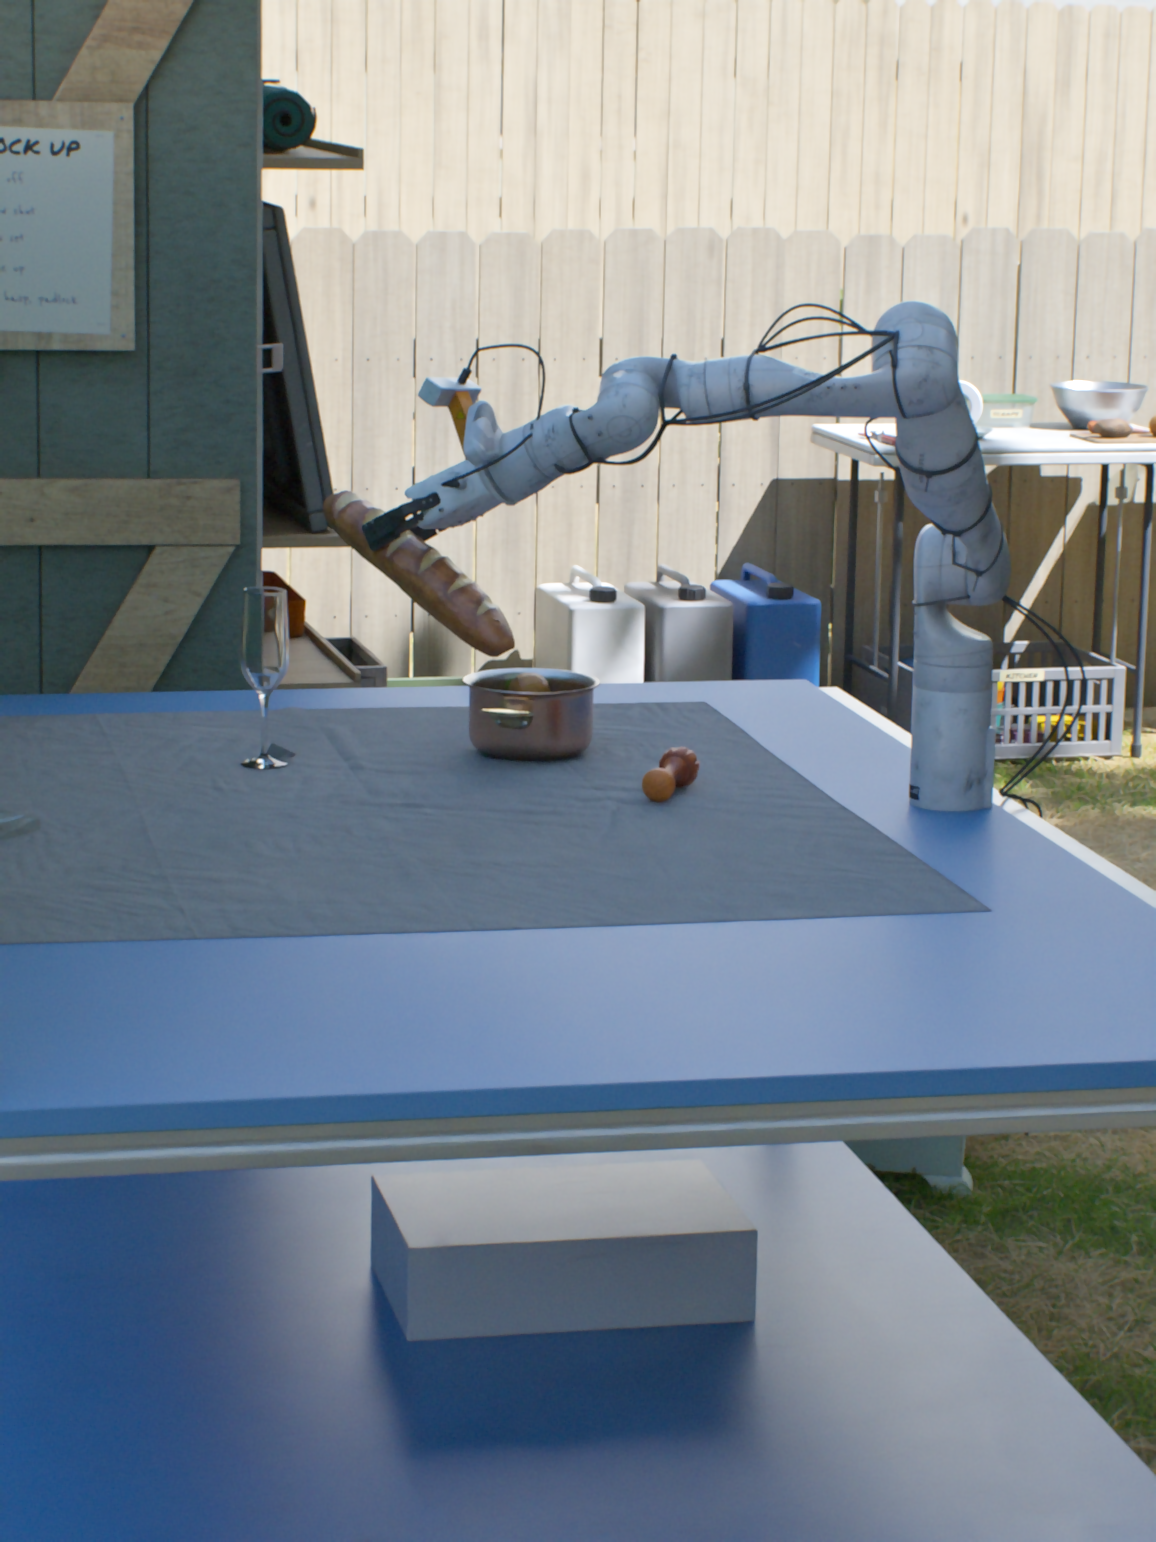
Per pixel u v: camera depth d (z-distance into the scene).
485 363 8.437
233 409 4.979
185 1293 4.164
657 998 3.400
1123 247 8.760
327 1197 4.512
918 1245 4.377
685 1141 3.160
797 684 5.048
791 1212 4.489
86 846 3.974
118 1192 4.517
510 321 8.431
